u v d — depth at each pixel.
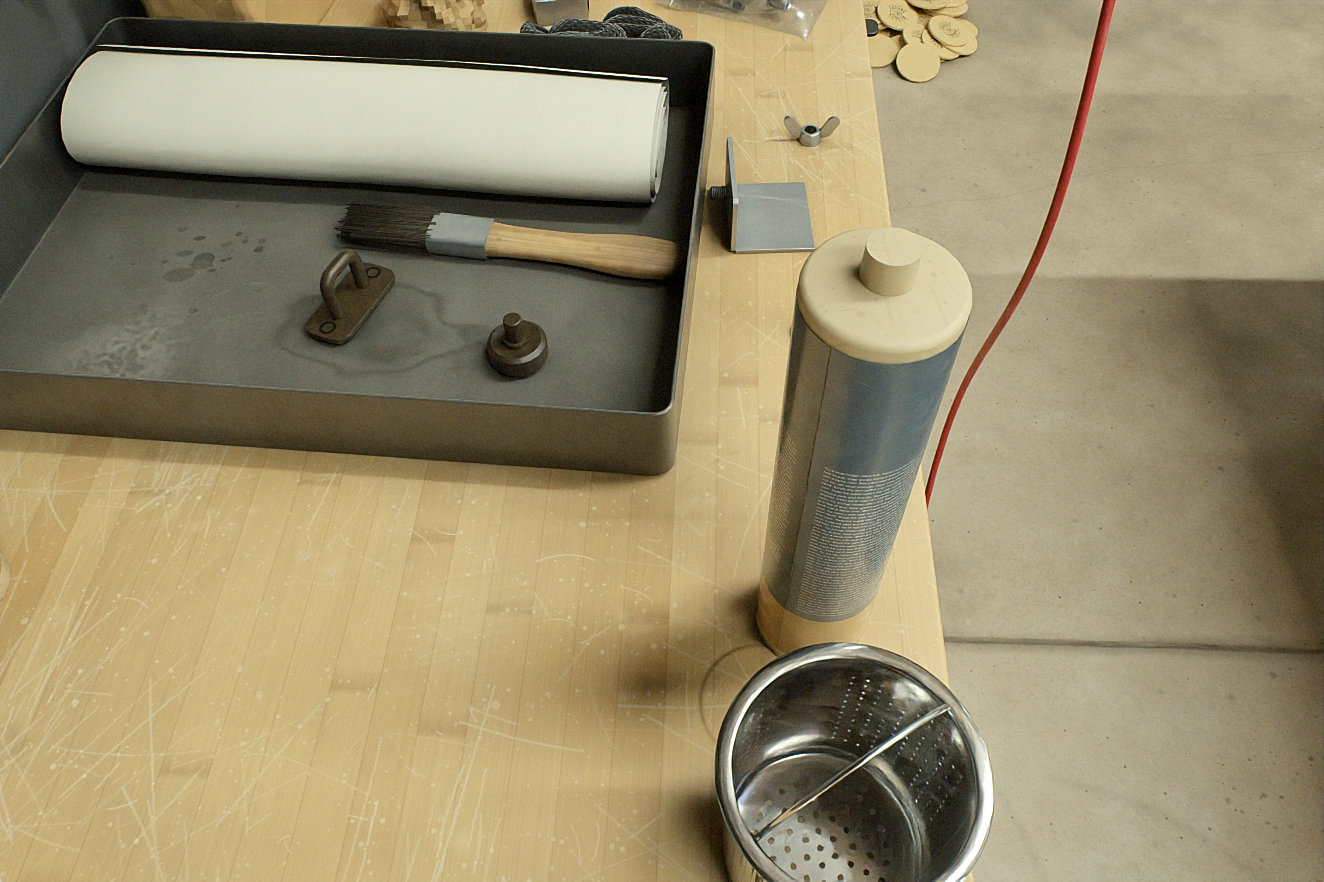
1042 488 1.621
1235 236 1.956
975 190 2.046
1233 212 1.996
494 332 0.535
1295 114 2.175
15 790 0.414
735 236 0.582
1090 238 1.959
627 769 0.416
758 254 0.593
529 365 0.528
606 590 0.464
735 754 0.349
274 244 0.599
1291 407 1.710
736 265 0.588
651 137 0.579
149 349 0.552
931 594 0.461
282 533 0.485
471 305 0.568
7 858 0.399
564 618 0.456
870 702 0.366
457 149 0.585
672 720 0.428
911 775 0.383
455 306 0.567
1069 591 1.513
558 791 0.411
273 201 0.622
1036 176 2.069
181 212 0.617
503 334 0.532
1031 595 1.510
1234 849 1.294
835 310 0.274
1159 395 1.729
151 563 0.476
